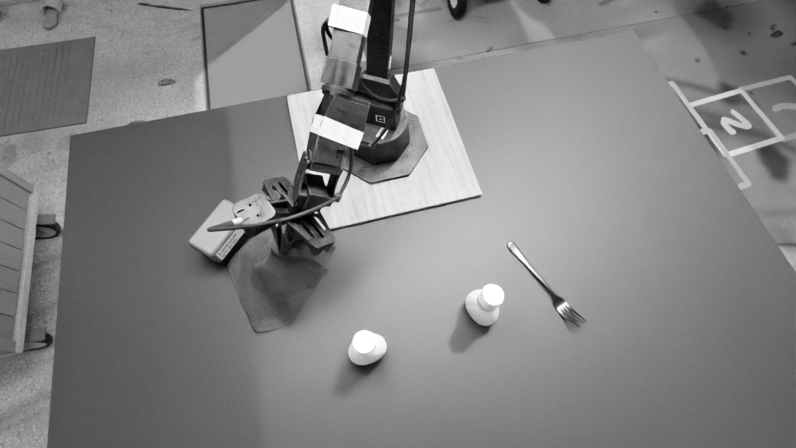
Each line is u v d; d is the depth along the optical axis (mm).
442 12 2165
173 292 776
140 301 768
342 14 529
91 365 721
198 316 759
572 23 2148
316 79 1967
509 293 786
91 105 1883
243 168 888
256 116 945
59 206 1674
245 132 927
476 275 799
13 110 1858
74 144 906
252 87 1934
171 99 1904
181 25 2097
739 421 701
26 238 1377
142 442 674
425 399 707
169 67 1982
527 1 2210
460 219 847
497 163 904
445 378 722
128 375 716
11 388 1395
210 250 732
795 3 2237
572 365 734
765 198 1741
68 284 779
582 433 690
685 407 709
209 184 871
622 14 2181
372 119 814
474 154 912
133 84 1937
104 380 712
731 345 753
